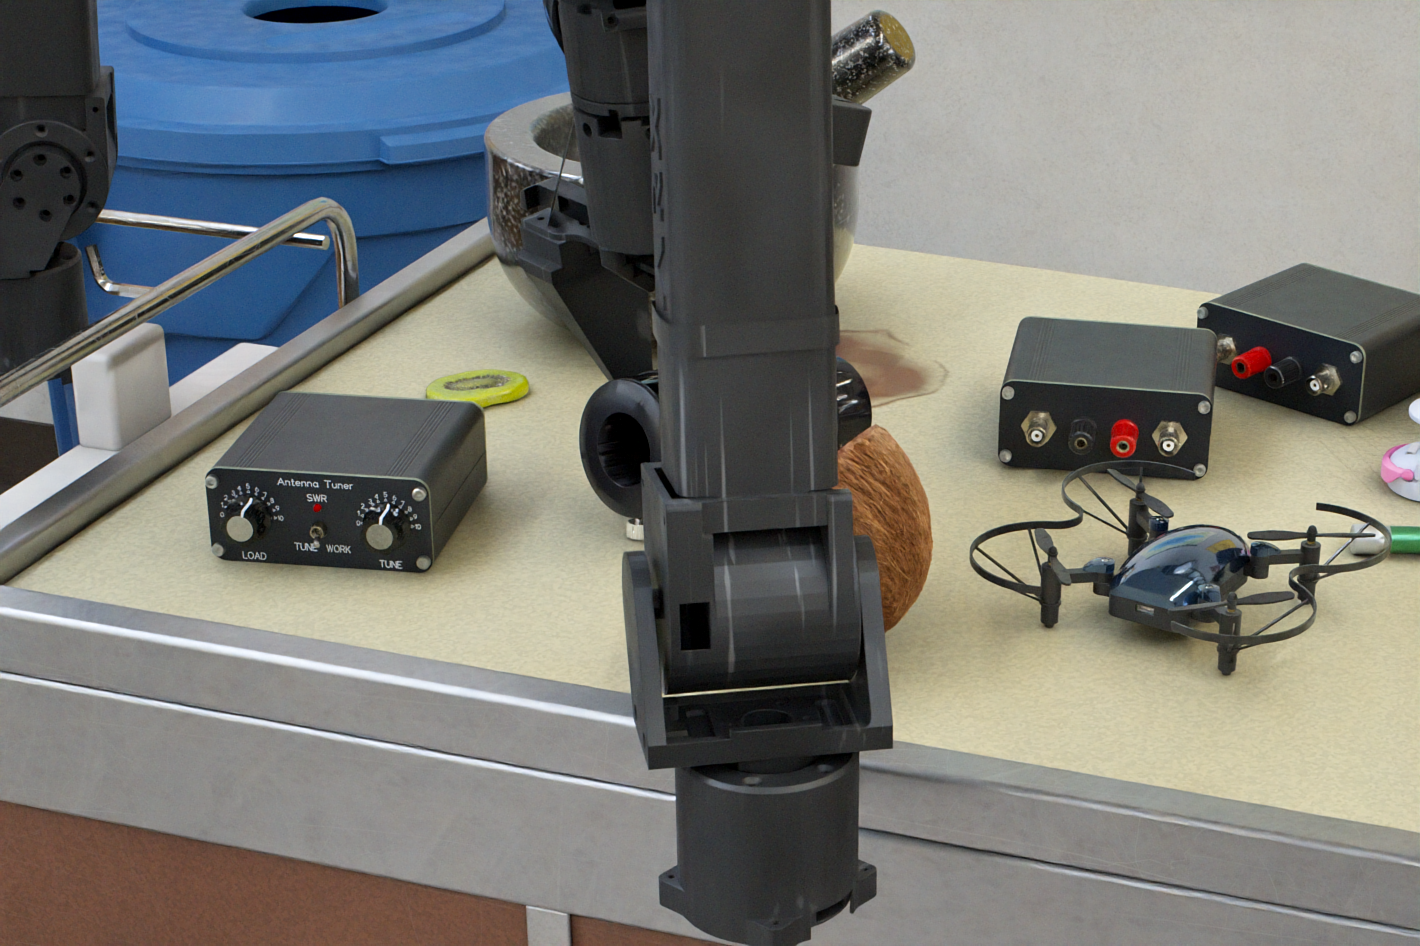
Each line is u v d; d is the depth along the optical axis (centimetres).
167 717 106.2
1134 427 129.1
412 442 118.1
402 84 228.3
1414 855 96.5
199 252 229.0
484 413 122.8
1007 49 276.2
